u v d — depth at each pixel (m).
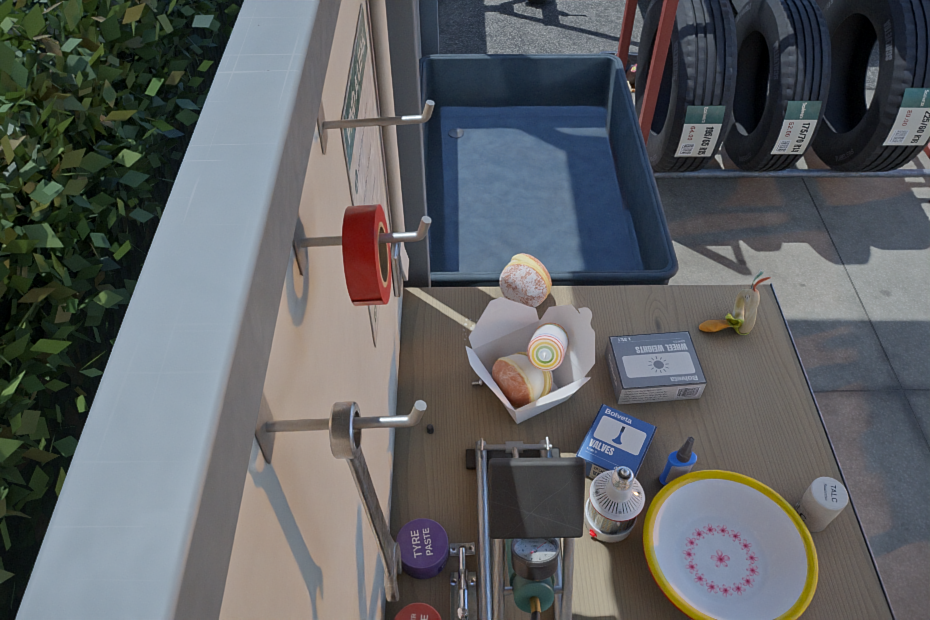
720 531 0.982
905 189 2.818
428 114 0.515
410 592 0.936
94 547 0.189
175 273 0.251
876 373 2.256
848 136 2.536
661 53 2.217
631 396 1.103
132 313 0.240
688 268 2.545
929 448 2.086
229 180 0.283
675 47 2.299
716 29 2.260
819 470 1.046
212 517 0.208
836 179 2.856
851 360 2.289
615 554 0.968
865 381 2.237
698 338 1.202
